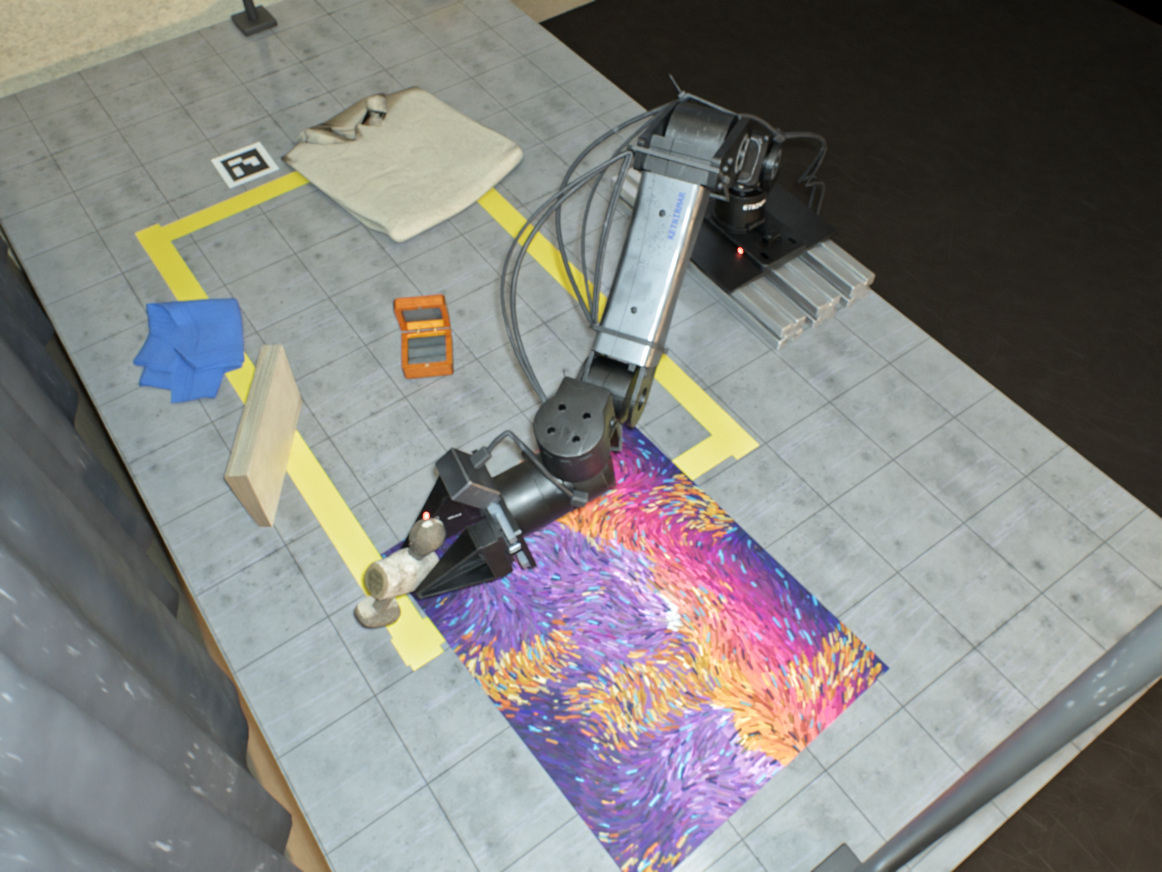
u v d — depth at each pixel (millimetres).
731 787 853
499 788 858
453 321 1200
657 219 834
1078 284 2206
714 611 955
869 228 2330
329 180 1348
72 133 1439
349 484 1055
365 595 974
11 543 519
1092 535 1004
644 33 2852
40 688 370
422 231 1289
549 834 834
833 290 1167
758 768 863
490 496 782
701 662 923
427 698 909
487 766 870
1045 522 1014
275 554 1004
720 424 1097
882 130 2558
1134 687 368
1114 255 2261
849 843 827
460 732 889
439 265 1260
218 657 1385
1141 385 2027
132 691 554
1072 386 2028
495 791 857
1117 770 1554
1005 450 1070
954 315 2154
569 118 1446
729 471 1059
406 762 873
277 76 1521
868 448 1075
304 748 882
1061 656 925
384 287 1237
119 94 1496
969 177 2437
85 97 1492
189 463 1075
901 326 1184
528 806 848
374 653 936
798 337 1172
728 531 1010
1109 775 1550
